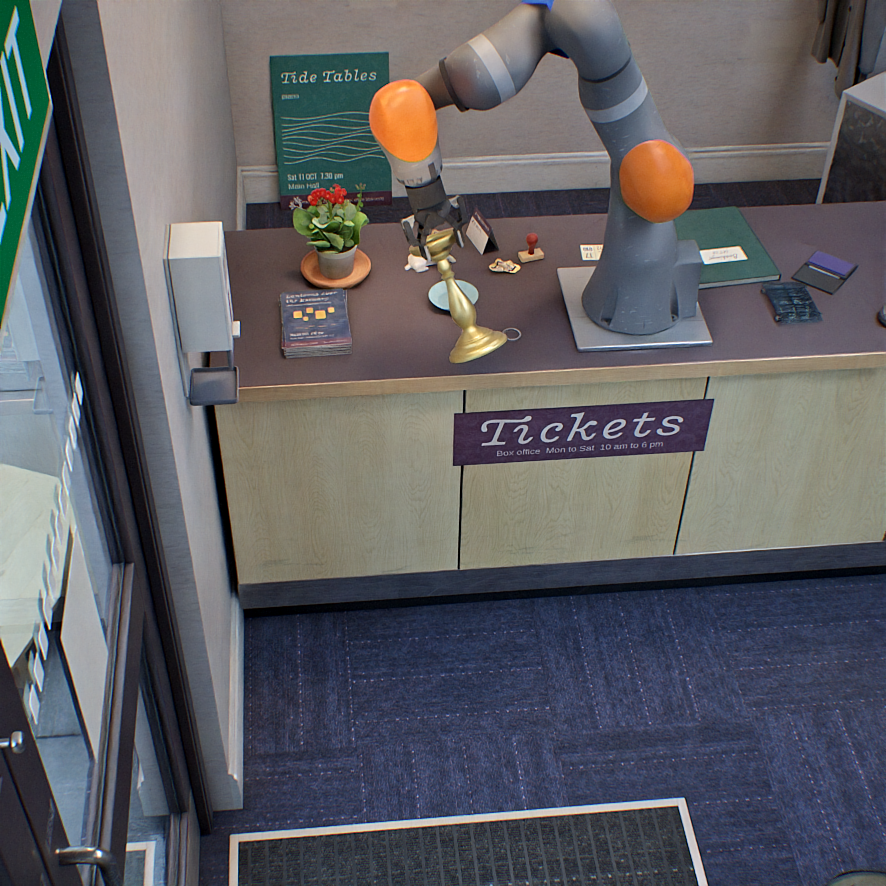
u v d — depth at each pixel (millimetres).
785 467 3393
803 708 3470
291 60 4763
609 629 3650
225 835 3183
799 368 3106
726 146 5191
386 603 3677
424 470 3272
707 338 3106
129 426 2283
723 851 3170
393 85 2597
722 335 3138
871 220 3493
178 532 2562
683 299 3130
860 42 4391
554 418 3193
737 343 3117
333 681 3511
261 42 4710
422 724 3418
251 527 3348
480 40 2620
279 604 3555
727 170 5245
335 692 3486
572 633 3638
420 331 3133
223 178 4212
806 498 3481
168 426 2376
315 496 3296
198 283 2468
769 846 3181
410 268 3312
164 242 2462
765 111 5103
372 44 4756
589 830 3200
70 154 1920
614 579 3623
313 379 3003
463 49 2624
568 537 3492
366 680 3515
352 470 3247
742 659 3582
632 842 3179
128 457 2331
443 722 3423
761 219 3490
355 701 3466
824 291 3263
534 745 3377
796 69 4994
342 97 4862
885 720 3446
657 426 3245
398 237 3408
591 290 3146
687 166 2869
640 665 3563
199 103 3457
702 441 3295
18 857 1436
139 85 2241
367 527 3390
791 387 3205
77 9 1841
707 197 5203
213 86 4012
